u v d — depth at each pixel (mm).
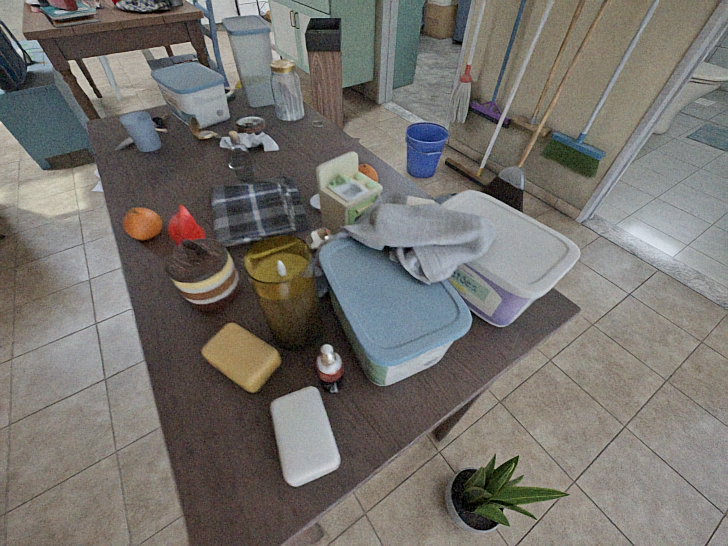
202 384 413
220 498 335
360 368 428
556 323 474
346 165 539
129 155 781
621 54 1365
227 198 655
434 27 4145
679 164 2203
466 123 2168
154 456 1053
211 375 421
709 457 1054
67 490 993
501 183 1809
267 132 858
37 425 1114
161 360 435
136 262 552
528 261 415
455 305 370
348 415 389
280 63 824
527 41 1645
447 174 2132
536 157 1863
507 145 1984
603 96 1426
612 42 1372
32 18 1696
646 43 1288
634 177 2100
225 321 475
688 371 1246
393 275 399
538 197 1949
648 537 922
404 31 2777
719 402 1169
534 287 385
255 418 387
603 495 986
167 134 850
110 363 1263
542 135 1700
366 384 414
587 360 1274
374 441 370
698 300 1466
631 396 1183
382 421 385
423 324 353
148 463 1040
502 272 400
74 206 1904
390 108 2799
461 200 497
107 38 1737
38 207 1897
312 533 657
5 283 1524
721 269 1580
